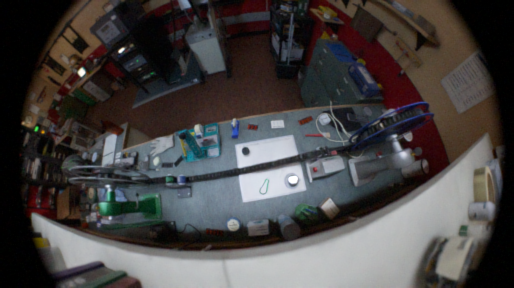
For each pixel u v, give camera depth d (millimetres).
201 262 73
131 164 641
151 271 68
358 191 603
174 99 1933
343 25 840
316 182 628
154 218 577
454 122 277
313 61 1181
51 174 970
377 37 585
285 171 649
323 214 583
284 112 742
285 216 519
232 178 647
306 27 1460
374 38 613
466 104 192
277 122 722
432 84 351
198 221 590
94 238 79
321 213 585
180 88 1997
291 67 1710
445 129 337
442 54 228
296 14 1205
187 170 664
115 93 2220
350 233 76
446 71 245
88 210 567
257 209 603
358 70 705
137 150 712
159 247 490
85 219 548
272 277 70
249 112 1783
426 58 326
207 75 2047
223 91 1913
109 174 333
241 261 74
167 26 1672
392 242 69
